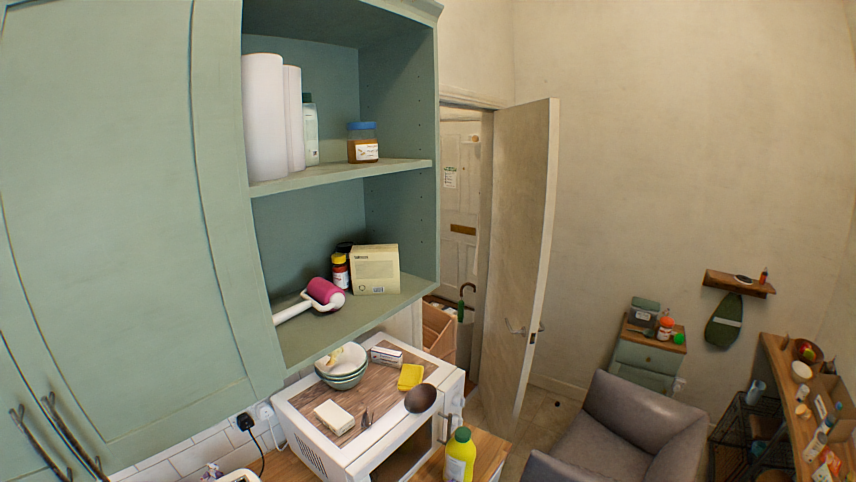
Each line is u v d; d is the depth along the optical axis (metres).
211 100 0.350
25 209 0.182
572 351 2.020
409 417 0.736
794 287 0.942
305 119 0.706
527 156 1.250
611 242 1.703
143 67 0.270
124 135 0.275
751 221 1.109
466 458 0.692
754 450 0.760
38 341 0.195
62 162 0.216
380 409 0.759
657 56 1.243
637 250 1.606
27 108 0.159
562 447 1.245
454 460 0.710
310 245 0.880
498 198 1.726
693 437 0.867
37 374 0.187
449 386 0.842
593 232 1.764
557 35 1.563
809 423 0.451
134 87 0.269
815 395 0.506
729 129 1.093
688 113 1.229
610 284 1.758
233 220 0.412
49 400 0.186
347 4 0.526
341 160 0.897
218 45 0.334
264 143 0.501
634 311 1.621
